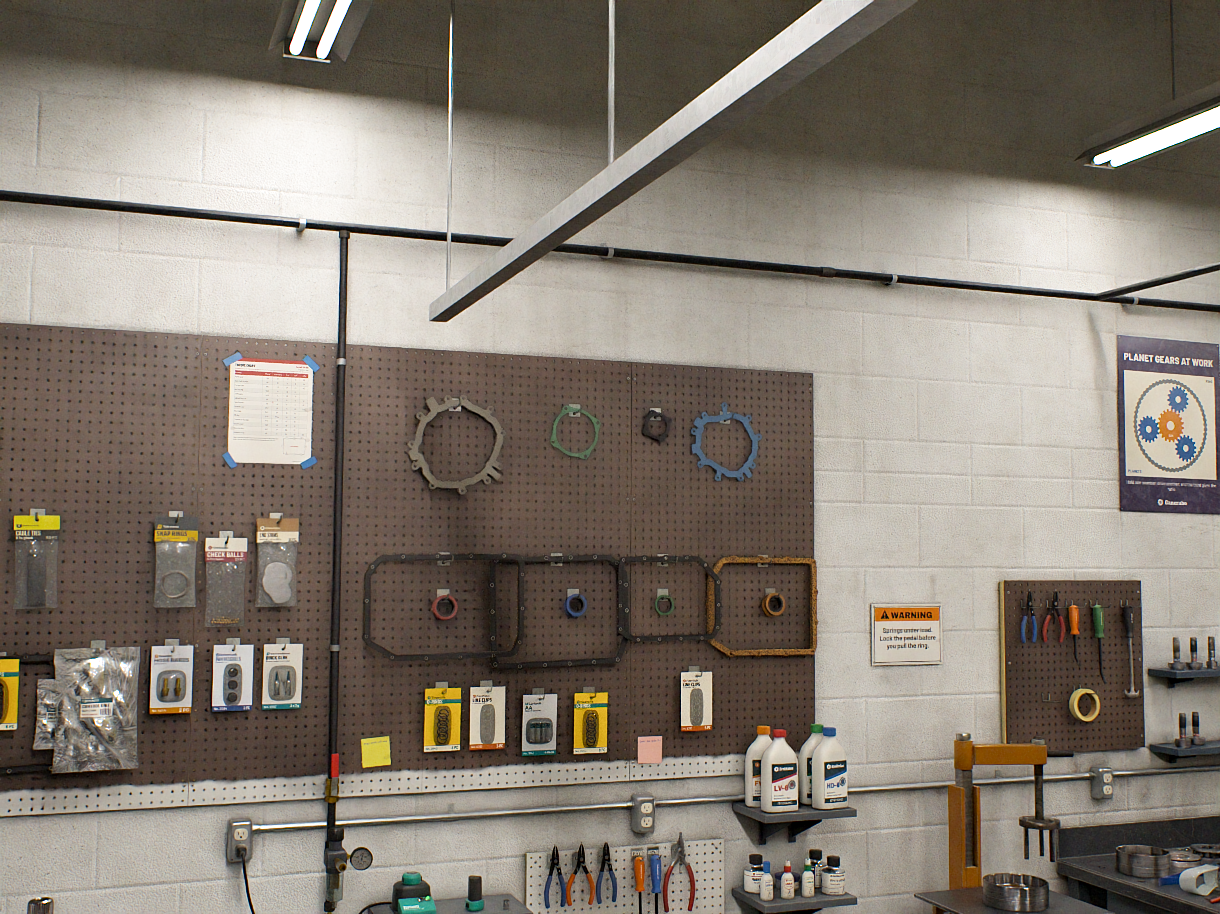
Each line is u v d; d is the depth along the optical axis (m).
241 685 3.418
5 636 3.248
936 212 4.327
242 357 3.495
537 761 3.701
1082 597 4.392
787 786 3.773
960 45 4.408
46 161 3.377
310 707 3.493
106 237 3.415
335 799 3.455
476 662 3.659
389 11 3.723
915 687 4.172
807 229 4.151
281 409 3.519
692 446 3.925
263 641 3.463
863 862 4.063
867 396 4.185
